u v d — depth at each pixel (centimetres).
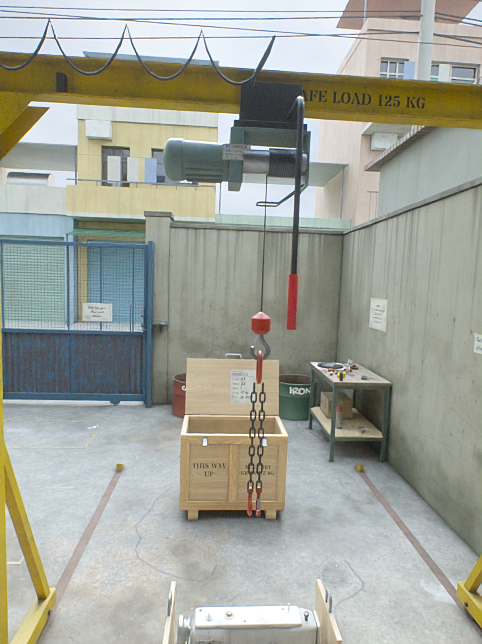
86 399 534.8
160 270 533.5
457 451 282.2
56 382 531.7
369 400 441.5
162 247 530.7
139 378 538.1
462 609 214.4
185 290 540.0
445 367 299.5
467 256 277.0
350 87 140.4
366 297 458.4
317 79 138.7
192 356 549.2
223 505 287.5
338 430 401.8
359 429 406.6
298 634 154.0
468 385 272.1
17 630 178.3
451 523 286.8
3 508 149.2
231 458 284.5
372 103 141.4
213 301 543.8
